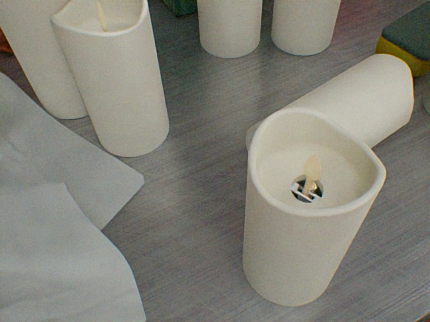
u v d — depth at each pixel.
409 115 0.390
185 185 0.402
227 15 0.458
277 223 0.233
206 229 0.374
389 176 0.402
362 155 0.251
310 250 0.245
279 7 0.476
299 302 0.325
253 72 0.492
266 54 0.510
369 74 0.378
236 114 0.454
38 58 0.386
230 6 0.449
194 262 0.356
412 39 0.471
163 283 0.346
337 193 0.258
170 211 0.386
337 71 0.489
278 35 0.503
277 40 0.510
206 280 0.347
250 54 0.511
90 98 0.362
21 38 0.369
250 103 0.463
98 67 0.327
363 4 0.564
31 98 0.476
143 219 0.382
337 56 0.505
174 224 0.378
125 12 0.366
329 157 0.274
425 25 0.485
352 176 0.265
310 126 0.264
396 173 0.404
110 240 0.370
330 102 0.359
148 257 0.360
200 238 0.369
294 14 0.465
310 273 0.275
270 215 0.233
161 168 0.414
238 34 0.480
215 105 0.462
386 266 0.350
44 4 0.348
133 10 0.359
